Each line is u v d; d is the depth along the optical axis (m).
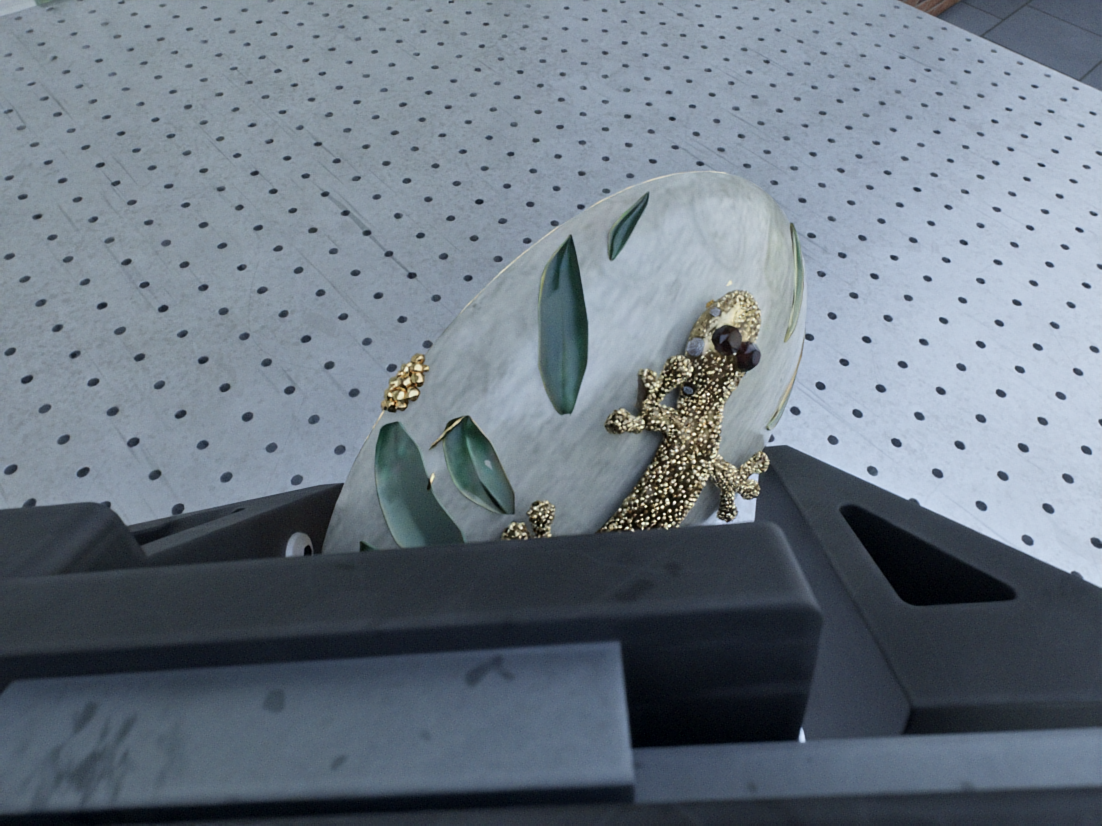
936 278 0.372
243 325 0.331
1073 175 0.430
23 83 0.434
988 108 0.469
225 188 0.390
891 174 0.422
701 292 0.071
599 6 0.525
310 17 0.496
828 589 0.068
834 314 0.355
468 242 0.371
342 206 0.383
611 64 0.479
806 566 0.075
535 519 0.066
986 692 0.051
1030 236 0.395
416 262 0.361
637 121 0.442
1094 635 0.055
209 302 0.339
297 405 0.307
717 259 0.072
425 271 0.358
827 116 0.455
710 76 0.476
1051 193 0.418
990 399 0.327
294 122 0.425
